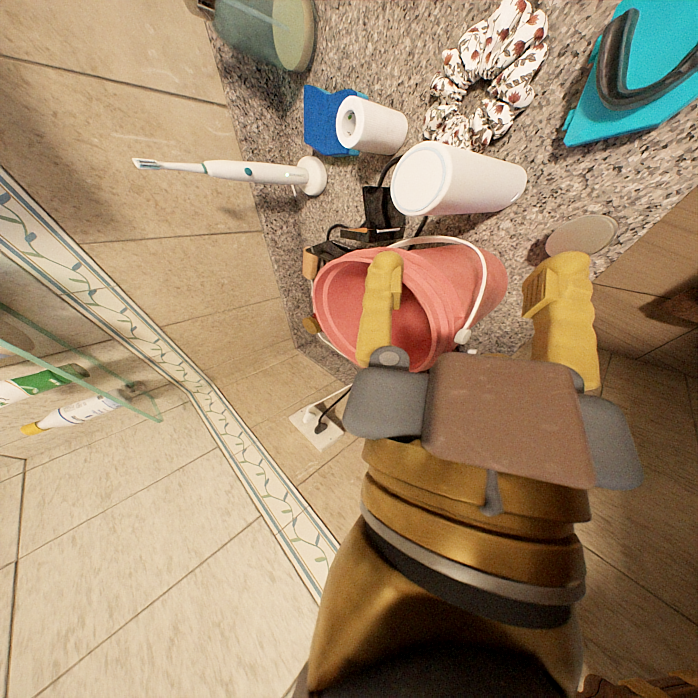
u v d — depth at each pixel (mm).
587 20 151
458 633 51
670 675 161
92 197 297
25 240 284
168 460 464
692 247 608
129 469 447
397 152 276
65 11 215
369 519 64
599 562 359
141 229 347
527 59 164
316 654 53
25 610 298
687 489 457
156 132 296
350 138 237
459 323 177
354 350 298
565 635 54
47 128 247
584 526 398
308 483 438
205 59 284
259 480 439
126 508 394
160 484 427
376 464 68
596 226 177
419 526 53
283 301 608
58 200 282
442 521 52
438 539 50
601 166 181
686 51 127
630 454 58
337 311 295
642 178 172
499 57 170
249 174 313
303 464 468
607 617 312
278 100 339
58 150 260
